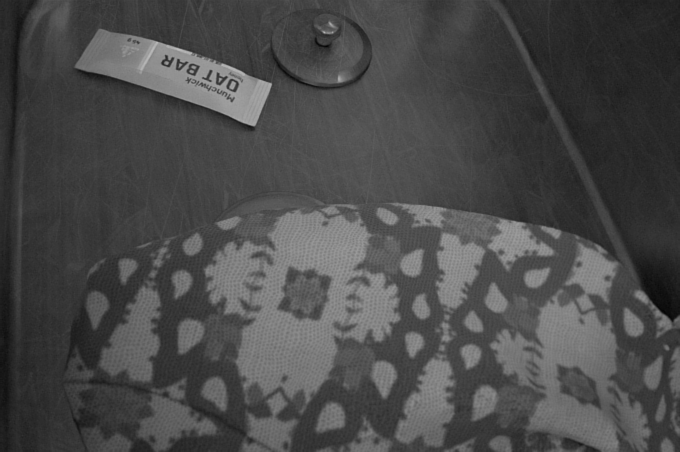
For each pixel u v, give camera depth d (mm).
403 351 360
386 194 457
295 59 512
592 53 488
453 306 385
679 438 337
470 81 531
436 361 355
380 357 355
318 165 464
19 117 453
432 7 579
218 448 336
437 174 472
